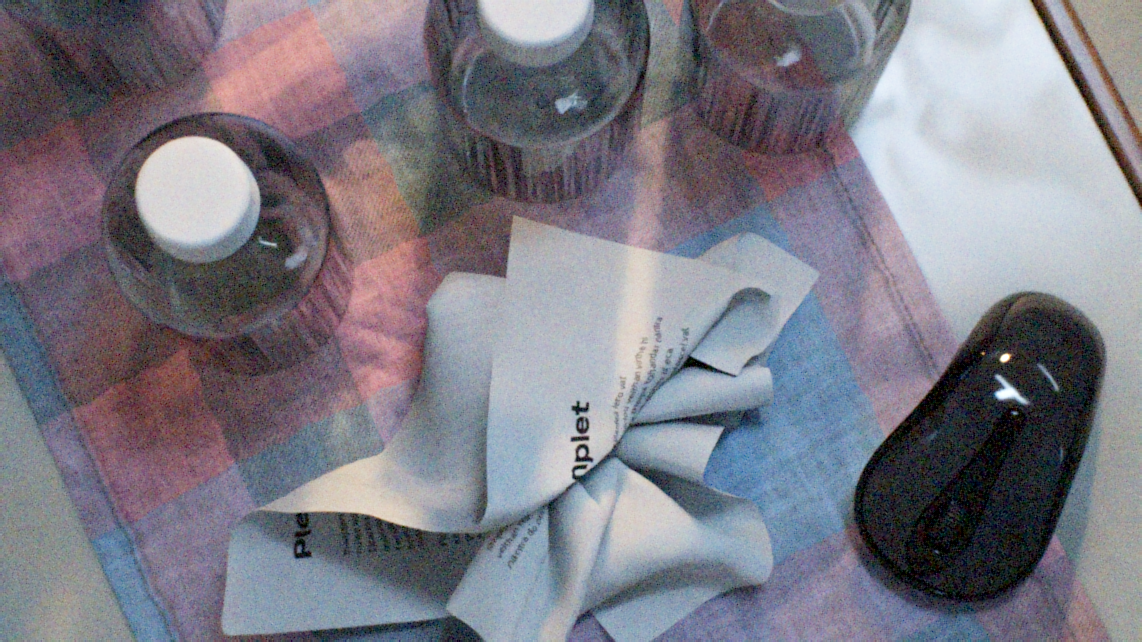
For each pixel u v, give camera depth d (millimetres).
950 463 774
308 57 818
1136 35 1711
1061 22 830
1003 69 827
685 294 792
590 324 784
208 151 685
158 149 686
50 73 826
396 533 799
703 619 802
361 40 818
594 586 781
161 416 811
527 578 759
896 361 813
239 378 812
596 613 800
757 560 787
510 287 779
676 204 820
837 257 818
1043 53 828
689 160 822
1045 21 831
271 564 779
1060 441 772
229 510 807
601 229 819
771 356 814
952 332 814
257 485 808
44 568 806
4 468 810
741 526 802
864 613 802
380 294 816
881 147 824
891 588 803
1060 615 802
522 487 749
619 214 819
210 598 803
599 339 782
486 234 818
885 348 814
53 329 815
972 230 820
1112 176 822
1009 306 793
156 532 806
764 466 809
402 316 815
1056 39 830
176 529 806
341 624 791
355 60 818
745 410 811
